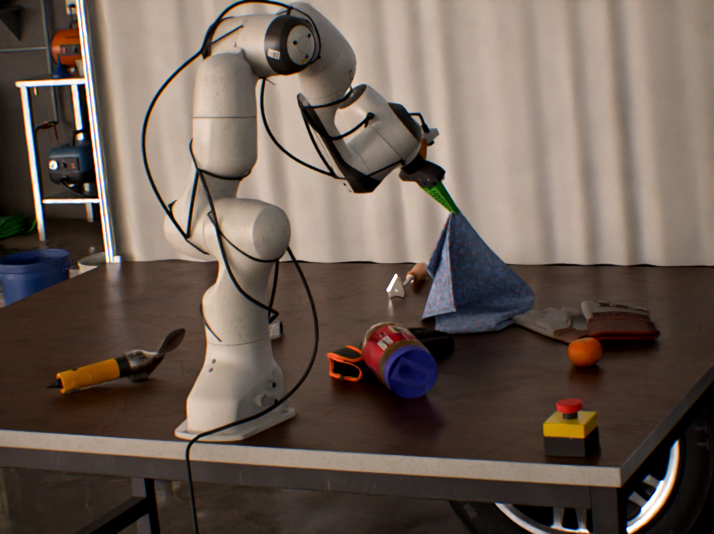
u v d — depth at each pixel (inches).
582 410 119.21
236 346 122.29
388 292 154.58
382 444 116.12
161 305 160.41
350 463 115.29
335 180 169.80
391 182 167.12
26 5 389.27
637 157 157.04
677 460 165.63
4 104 397.75
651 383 123.69
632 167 157.36
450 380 129.03
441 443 115.21
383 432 118.57
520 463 110.19
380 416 122.10
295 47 120.34
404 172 140.31
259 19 121.81
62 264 284.86
